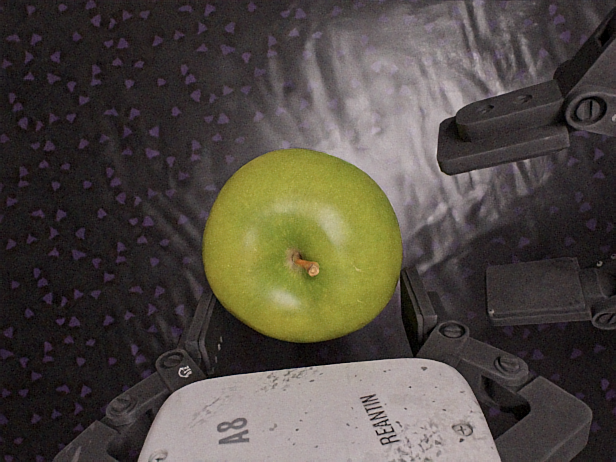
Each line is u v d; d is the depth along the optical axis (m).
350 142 0.485
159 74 0.495
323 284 0.176
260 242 0.176
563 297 0.188
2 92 0.505
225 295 0.184
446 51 0.478
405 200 0.482
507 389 0.150
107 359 0.502
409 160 0.481
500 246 0.477
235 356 0.494
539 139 0.140
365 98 0.483
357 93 0.484
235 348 0.494
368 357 0.486
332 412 0.127
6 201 0.506
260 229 0.174
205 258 0.188
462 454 0.112
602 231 0.471
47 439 0.506
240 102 0.491
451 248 0.480
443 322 0.170
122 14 0.497
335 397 0.132
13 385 0.508
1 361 0.508
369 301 0.180
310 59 0.486
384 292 0.185
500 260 0.477
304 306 0.180
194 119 0.494
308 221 0.172
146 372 0.499
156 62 0.495
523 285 0.201
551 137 0.139
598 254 0.472
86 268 0.502
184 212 0.495
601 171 0.471
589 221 0.472
